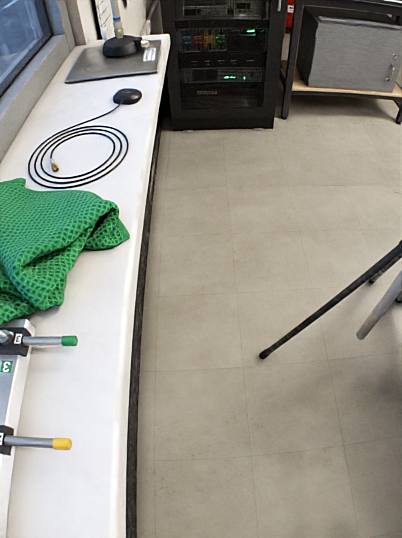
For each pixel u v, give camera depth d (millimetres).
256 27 1539
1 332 261
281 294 1388
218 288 1399
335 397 1151
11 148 479
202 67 1699
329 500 954
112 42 638
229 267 1459
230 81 1775
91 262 357
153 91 570
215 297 1375
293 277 1436
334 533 895
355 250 1525
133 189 421
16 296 306
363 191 1753
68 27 666
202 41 1580
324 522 915
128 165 449
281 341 1123
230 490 974
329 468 1013
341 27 1659
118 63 630
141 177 436
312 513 932
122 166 448
